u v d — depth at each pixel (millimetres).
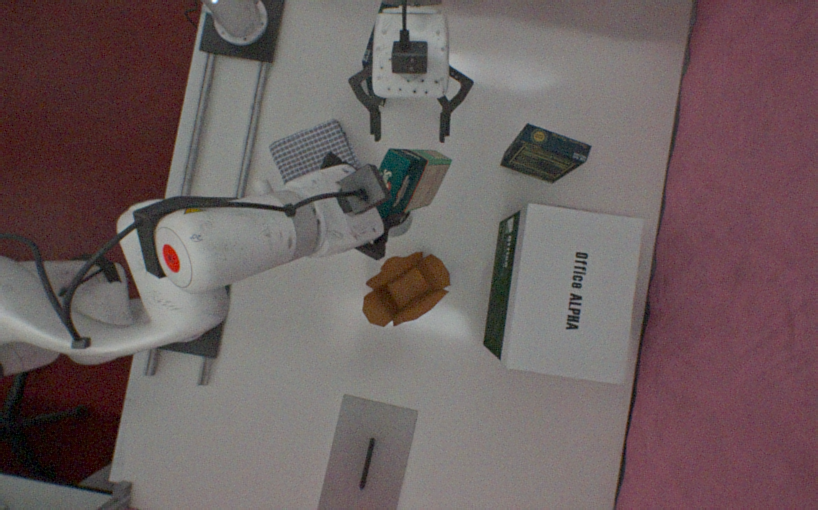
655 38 1001
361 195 427
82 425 1826
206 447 973
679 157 951
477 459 969
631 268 742
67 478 1818
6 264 373
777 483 593
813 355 574
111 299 673
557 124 995
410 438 961
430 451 970
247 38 970
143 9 1890
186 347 956
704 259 821
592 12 1005
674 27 1002
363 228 486
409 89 539
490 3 1007
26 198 1863
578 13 1005
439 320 981
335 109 1000
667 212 969
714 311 771
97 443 1823
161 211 342
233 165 997
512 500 965
